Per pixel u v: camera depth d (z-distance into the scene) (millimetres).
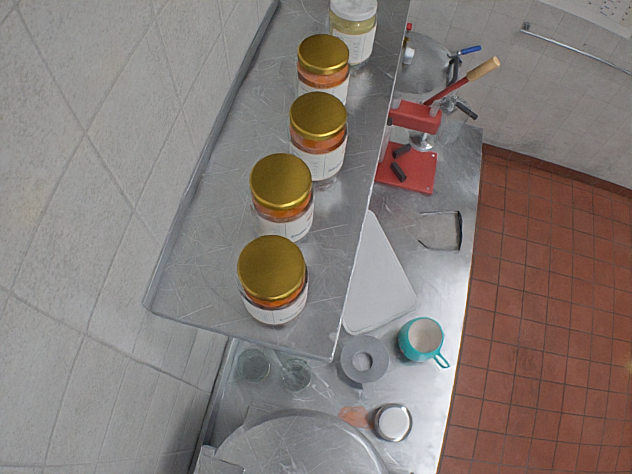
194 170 672
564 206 2541
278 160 573
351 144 734
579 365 2165
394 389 1273
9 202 295
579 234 2471
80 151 374
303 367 1292
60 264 382
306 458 748
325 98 615
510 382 2132
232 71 727
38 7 261
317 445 760
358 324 1336
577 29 1686
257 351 1306
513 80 2086
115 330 527
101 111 390
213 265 646
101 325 487
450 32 1946
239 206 684
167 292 628
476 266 2373
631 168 2337
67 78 325
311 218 633
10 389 328
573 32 1709
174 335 762
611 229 2493
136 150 479
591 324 2255
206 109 659
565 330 2241
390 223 1480
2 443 316
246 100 764
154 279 610
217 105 701
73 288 413
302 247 661
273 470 737
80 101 353
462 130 1641
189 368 903
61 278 388
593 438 2004
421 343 1323
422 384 1280
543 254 2413
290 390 1265
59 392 415
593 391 2107
